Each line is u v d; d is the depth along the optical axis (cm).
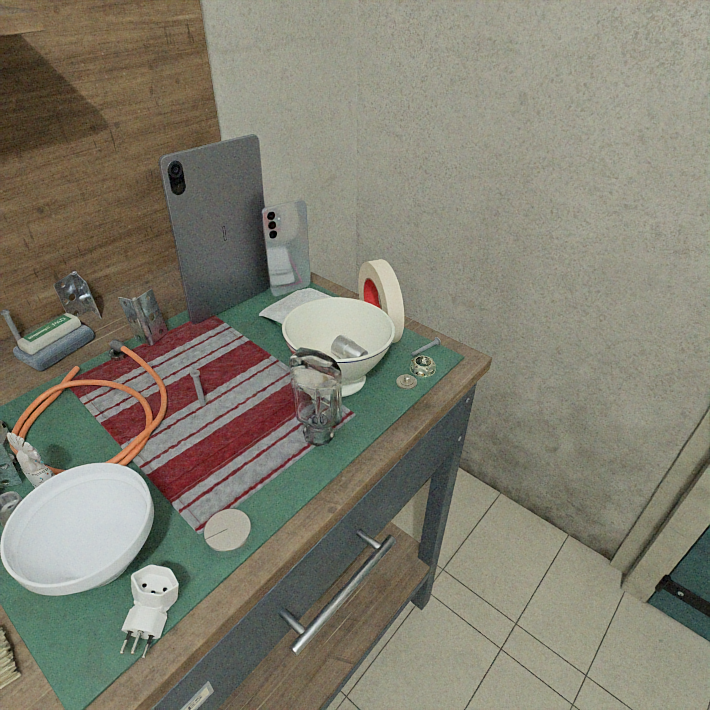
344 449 63.8
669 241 92.3
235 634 51.4
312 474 60.8
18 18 54.5
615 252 99.7
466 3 95.3
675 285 95.3
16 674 44.0
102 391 71.1
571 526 144.8
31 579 45.8
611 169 92.9
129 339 80.8
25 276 79.9
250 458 62.1
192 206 72.9
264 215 80.1
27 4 65.7
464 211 117.8
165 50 81.6
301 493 58.8
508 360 130.6
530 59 92.8
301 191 121.1
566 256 106.7
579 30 85.6
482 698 115.6
